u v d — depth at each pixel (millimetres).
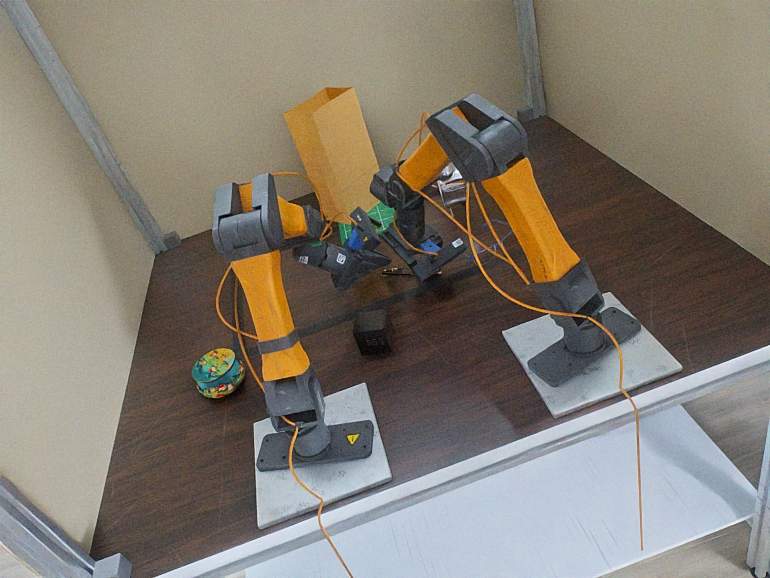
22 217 1116
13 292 1003
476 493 1541
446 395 1017
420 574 1411
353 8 1560
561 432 920
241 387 1177
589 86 1473
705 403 1838
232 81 1589
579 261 930
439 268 1205
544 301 946
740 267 1071
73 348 1127
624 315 1024
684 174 1211
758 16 882
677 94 1139
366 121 1730
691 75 1079
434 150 972
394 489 902
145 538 947
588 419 917
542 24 1609
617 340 983
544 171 1535
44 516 819
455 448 925
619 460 1507
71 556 857
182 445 1092
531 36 1670
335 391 1097
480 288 1223
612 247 1214
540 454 954
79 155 1478
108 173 1605
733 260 1090
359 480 912
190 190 1722
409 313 1221
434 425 972
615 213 1305
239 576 1795
